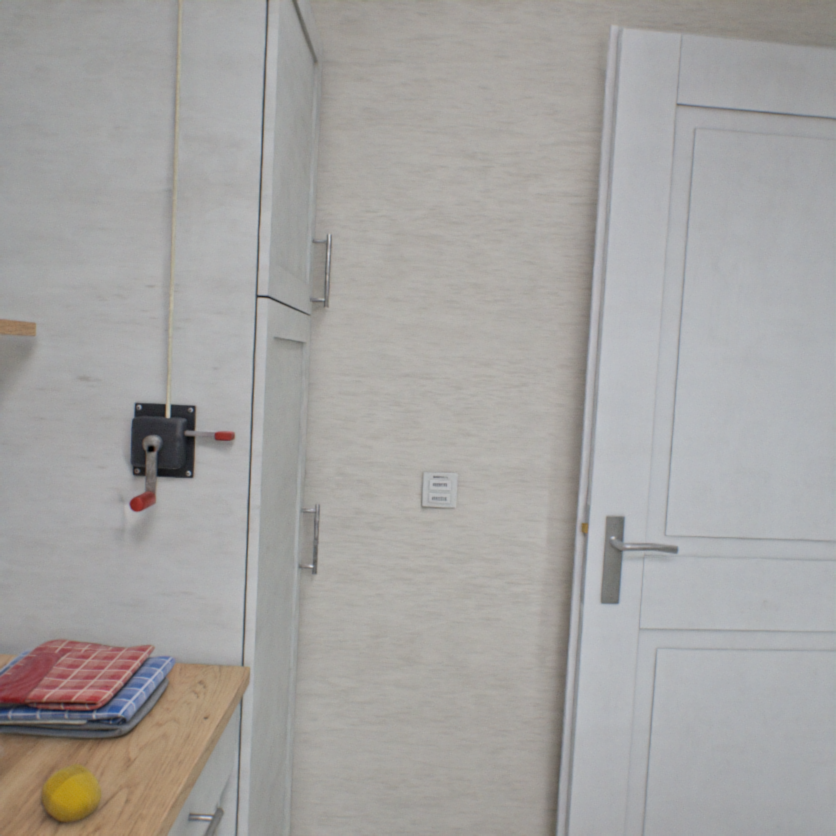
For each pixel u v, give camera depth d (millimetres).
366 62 1762
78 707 998
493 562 1839
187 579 1313
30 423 1296
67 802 834
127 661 1130
